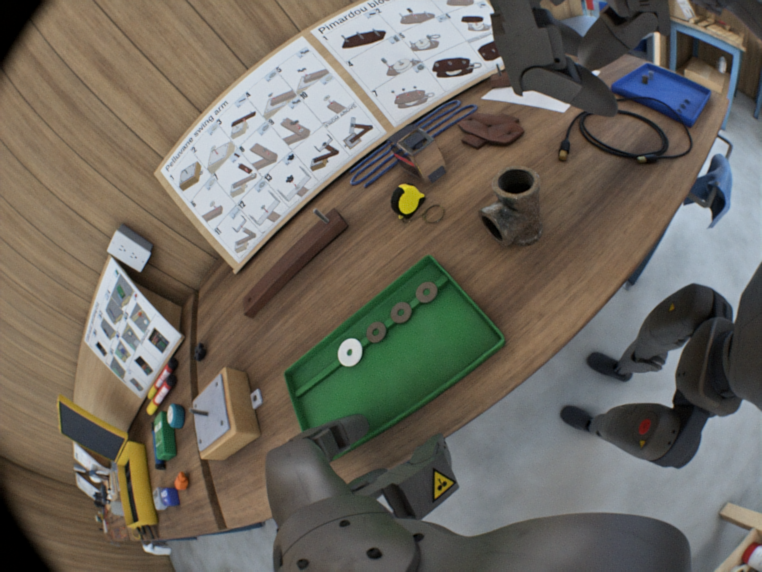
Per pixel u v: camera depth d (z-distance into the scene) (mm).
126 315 449
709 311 248
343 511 61
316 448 123
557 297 231
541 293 239
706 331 215
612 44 67
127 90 233
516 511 709
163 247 512
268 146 437
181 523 266
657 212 211
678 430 208
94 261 379
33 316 234
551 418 842
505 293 256
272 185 468
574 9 521
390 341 282
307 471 95
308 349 329
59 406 226
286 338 356
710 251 741
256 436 290
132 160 338
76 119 169
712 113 199
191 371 457
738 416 400
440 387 222
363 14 366
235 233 480
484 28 424
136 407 539
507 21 61
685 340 331
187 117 370
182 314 602
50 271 266
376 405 253
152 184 406
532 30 61
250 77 368
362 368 280
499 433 899
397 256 337
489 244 289
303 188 487
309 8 338
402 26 395
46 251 237
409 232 348
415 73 447
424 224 343
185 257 570
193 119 382
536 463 781
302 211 503
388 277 327
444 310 272
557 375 909
